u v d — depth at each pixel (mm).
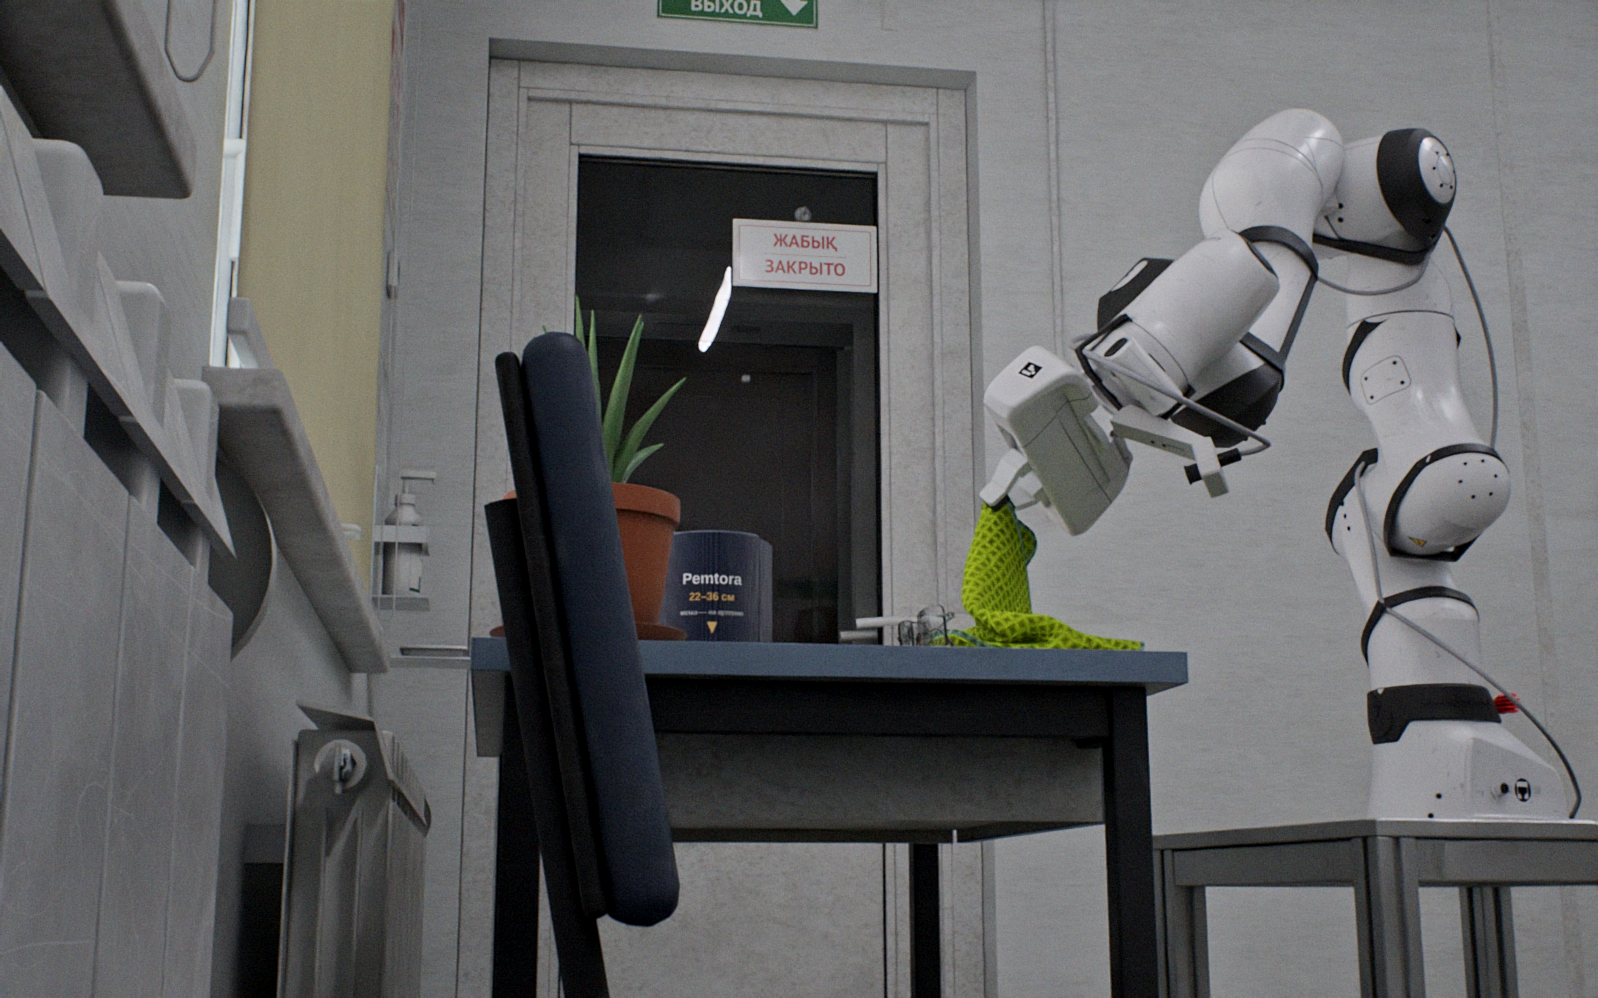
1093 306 3475
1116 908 1454
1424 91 3681
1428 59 3698
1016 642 1505
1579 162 3703
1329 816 3342
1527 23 3751
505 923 1373
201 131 1158
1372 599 1937
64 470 321
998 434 3393
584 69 3499
